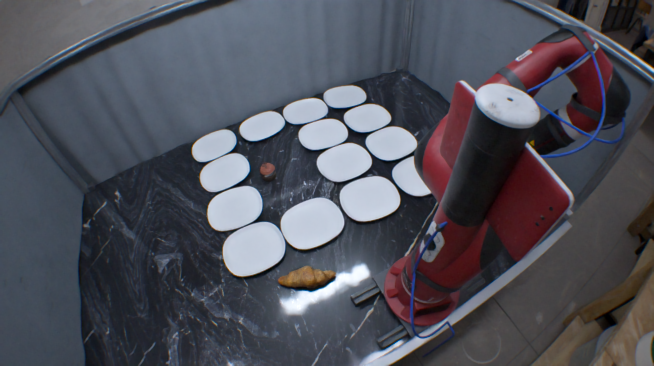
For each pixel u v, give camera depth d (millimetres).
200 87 1137
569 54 494
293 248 932
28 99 754
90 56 814
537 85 525
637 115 590
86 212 1049
